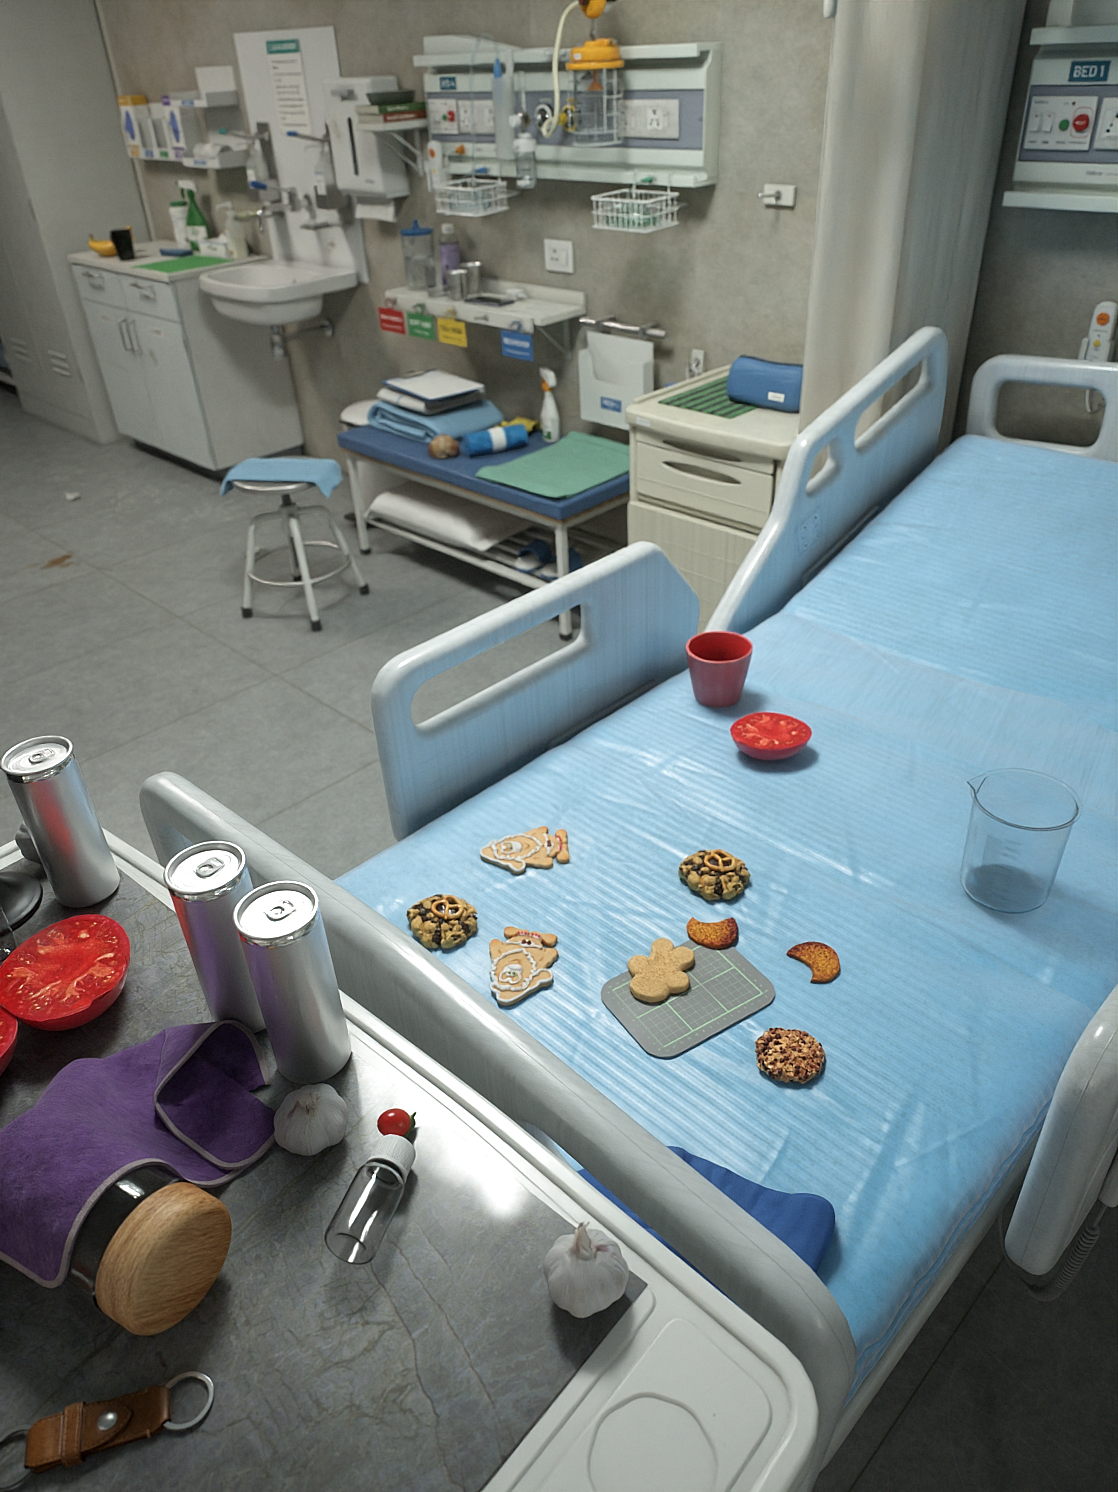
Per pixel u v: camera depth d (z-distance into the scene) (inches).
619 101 110.02
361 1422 23.65
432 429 136.61
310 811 102.36
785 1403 23.68
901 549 81.13
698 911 52.67
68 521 170.16
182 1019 33.80
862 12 74.97
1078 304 89.91
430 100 128.59
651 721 67.53
